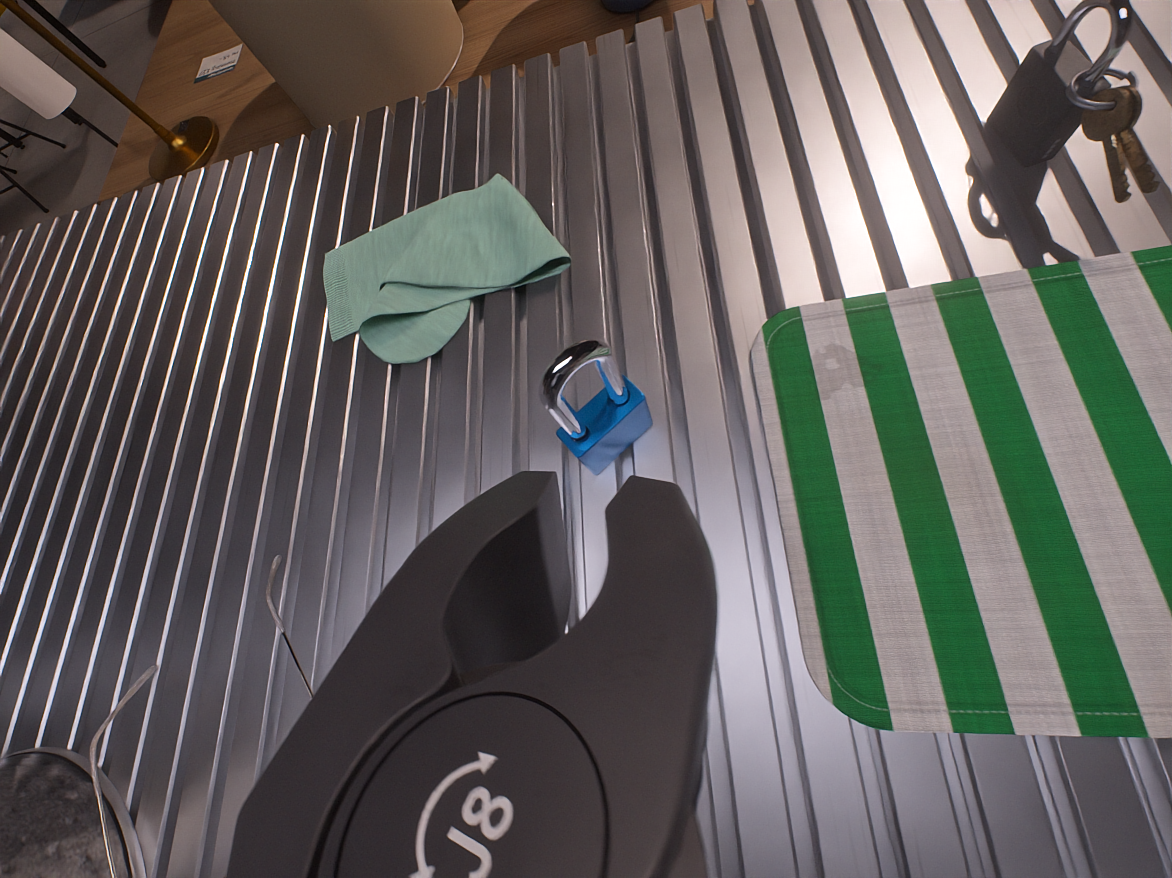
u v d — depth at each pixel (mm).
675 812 62
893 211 255
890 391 224
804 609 205
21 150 2777
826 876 179
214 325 386
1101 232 226
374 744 74
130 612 309
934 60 289
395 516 278
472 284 311
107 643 306
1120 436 194
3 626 336
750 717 201
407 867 60
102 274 445
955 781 186
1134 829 161
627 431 233
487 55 694
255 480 315
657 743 70
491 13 725
